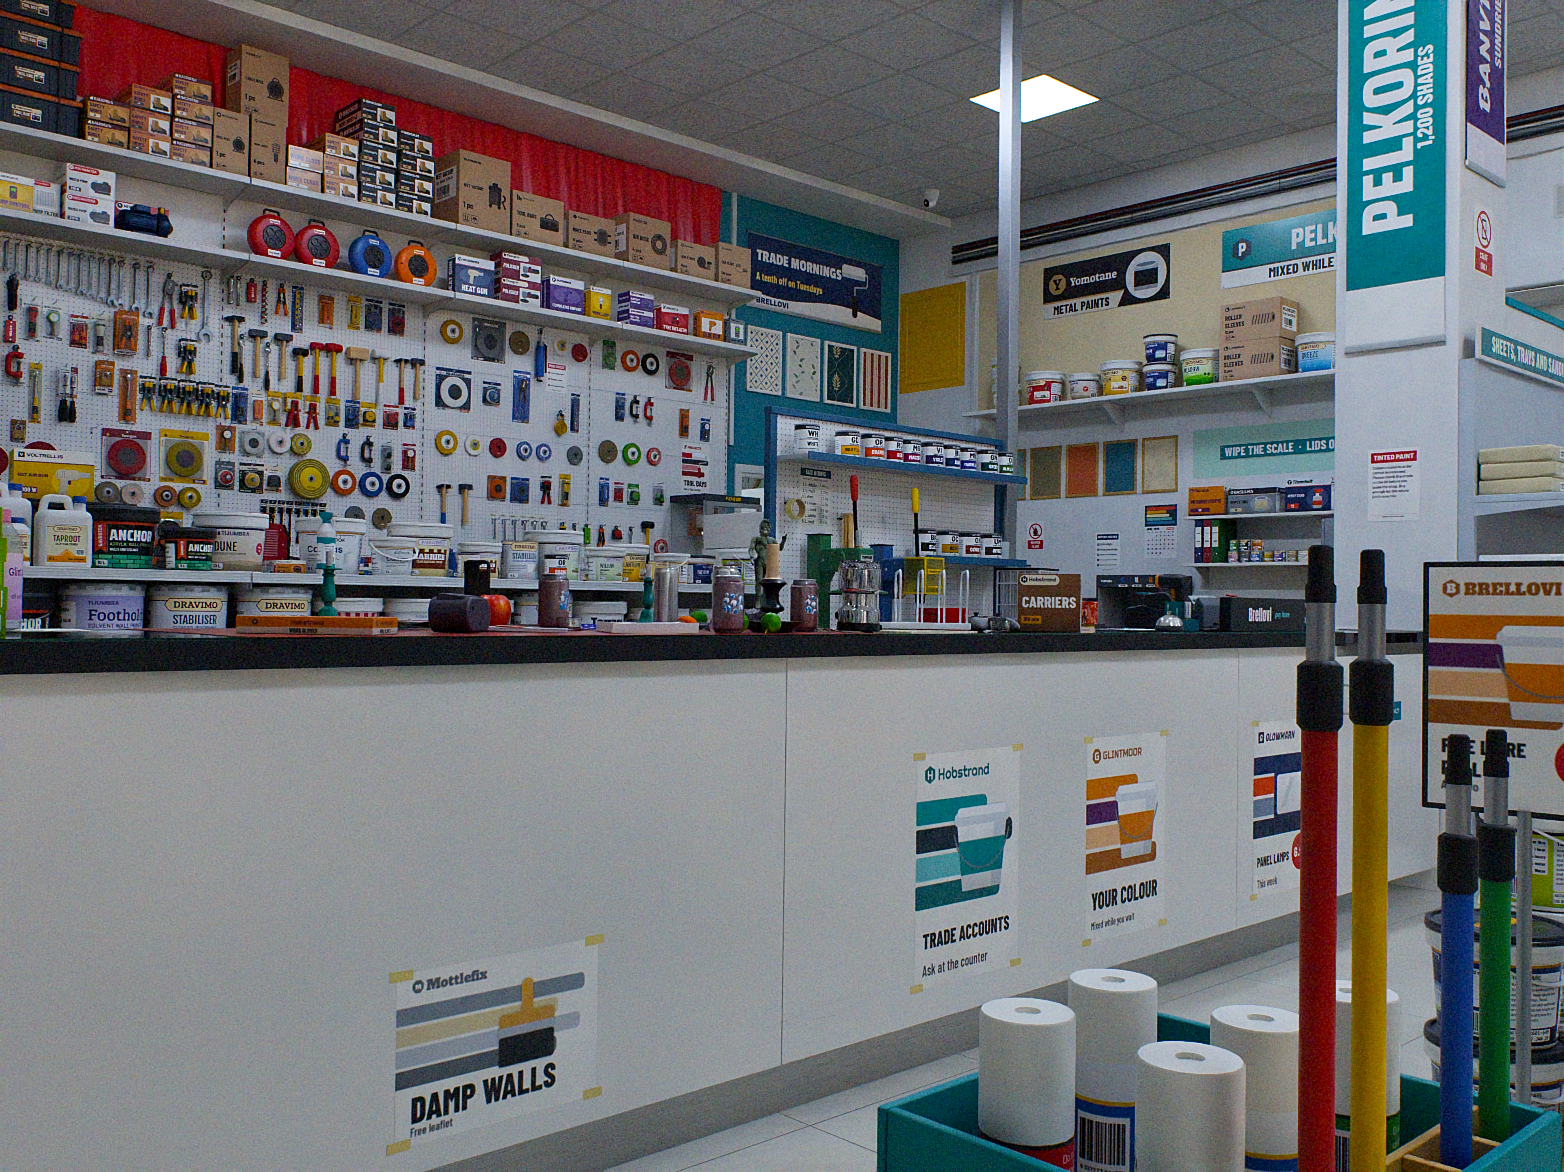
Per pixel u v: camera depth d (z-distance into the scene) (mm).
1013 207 7033
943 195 10698
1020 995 3559
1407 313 5594
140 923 2078
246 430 7824
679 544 9969
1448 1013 1391
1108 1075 1527
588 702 2638
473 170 8435
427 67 8081
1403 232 5613
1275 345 8955
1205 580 9545
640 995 2722
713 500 9684
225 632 2418
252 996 2194
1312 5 7263
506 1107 2513
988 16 7455
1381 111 5687
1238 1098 1270
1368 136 5727
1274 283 9268
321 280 7963
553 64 8203
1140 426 9998
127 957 2065
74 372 7206
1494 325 5717
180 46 7620
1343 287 5799
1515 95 8185
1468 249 5528
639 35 7766
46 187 6903
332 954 2286
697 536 9964
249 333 7814
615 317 9600
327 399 8153
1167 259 9858
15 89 6741
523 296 8726
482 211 8479
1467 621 2263
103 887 2042
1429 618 2302
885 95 8626
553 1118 2583
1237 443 9441
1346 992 1554
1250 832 4380
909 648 3224
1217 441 9550
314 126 8168
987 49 7894
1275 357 8954
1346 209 5796
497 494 8920
